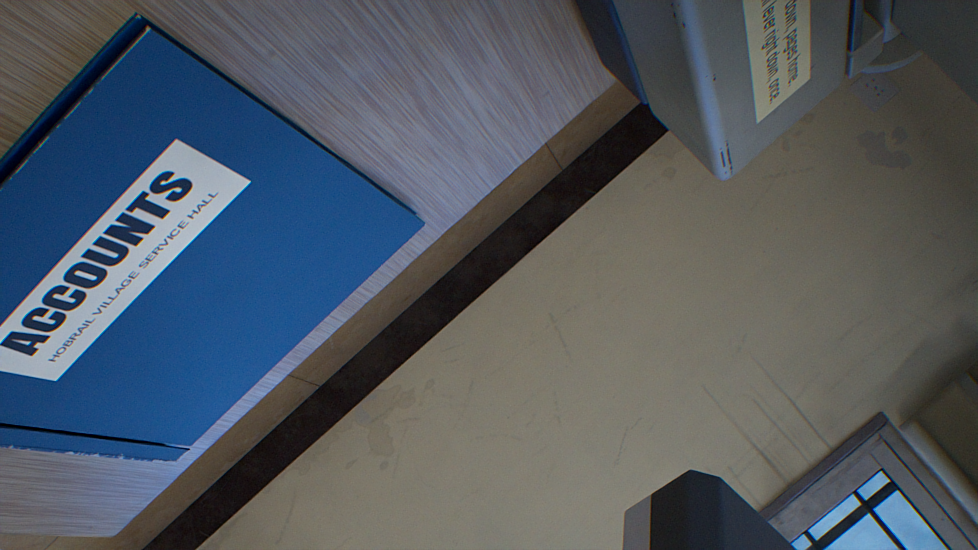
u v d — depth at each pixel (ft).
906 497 8.441
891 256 8.297
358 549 9.631
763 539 0.328
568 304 9.105
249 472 9.949
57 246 1.559
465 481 9.347
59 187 1.457
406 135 1.966
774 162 8.594
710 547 0.304
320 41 1.592
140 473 2.446
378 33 1.661
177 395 2.178
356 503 9.647
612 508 8.955
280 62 1.578
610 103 8.600
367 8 1.592
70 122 1.365
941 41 1.716
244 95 1.539
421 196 2.195
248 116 1.585
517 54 1.959
